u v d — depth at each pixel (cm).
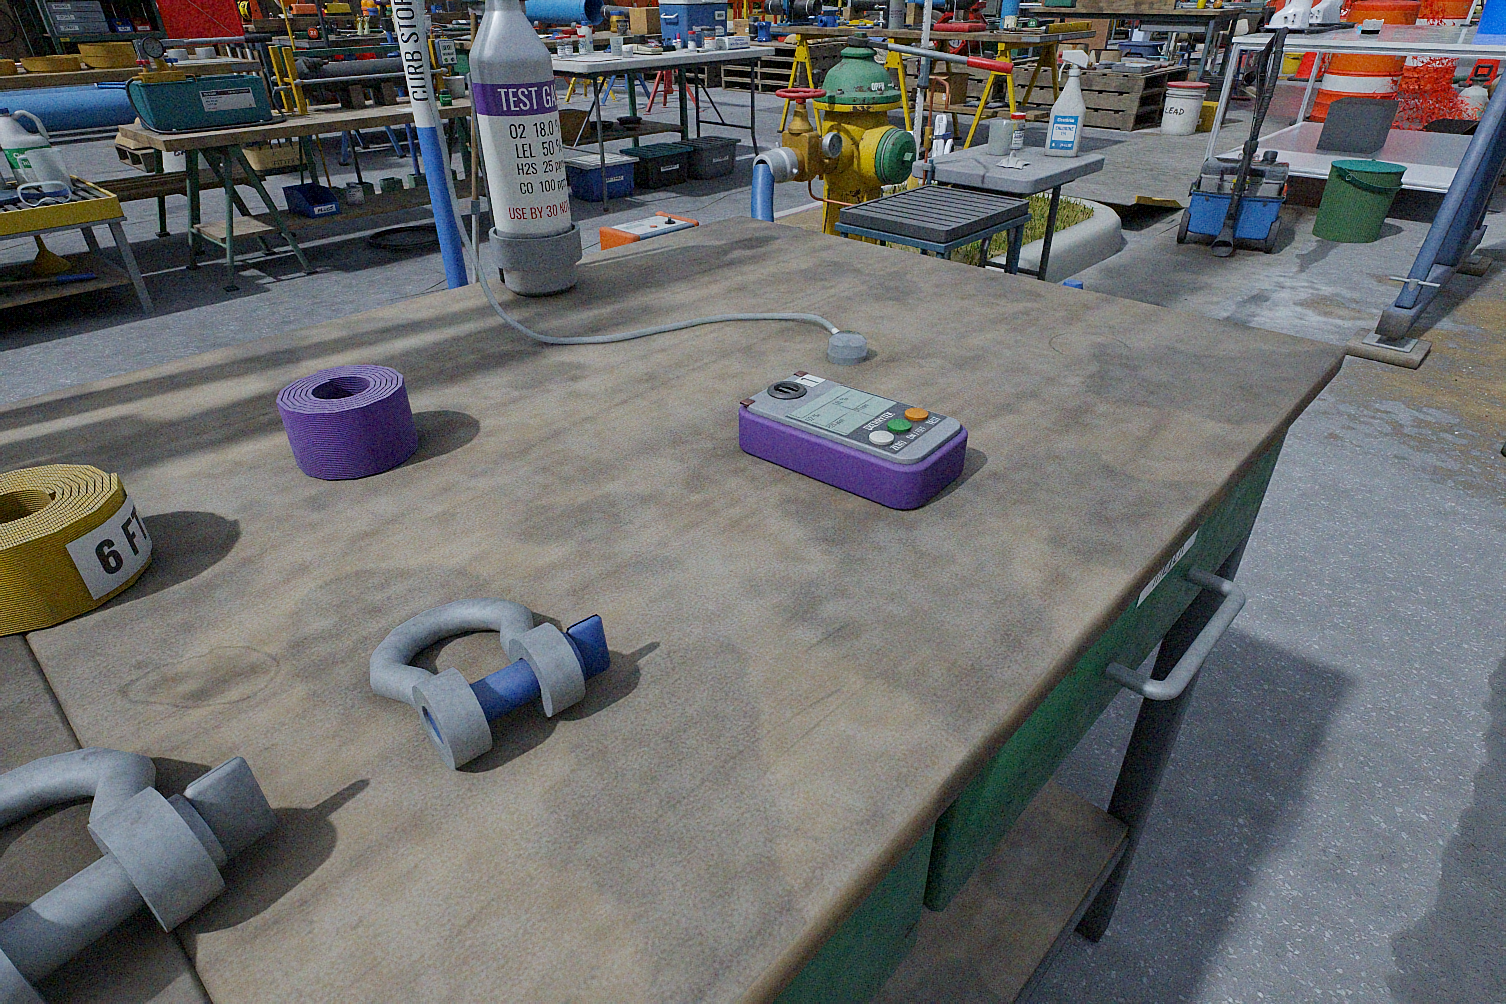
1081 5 806.6
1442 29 504.6
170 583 45.7
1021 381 67.4
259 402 65.3
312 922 29.1
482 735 33.6
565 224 84.3
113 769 31.8
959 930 93.0
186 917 28.3
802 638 41.5
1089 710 54.8
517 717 37.2
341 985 27.3
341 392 57.5
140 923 29.2
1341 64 699.7
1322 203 424.7
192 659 40.5
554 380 68.4
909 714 37.1
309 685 39.0
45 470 46.4
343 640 41.6
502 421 62.1
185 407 64.6
